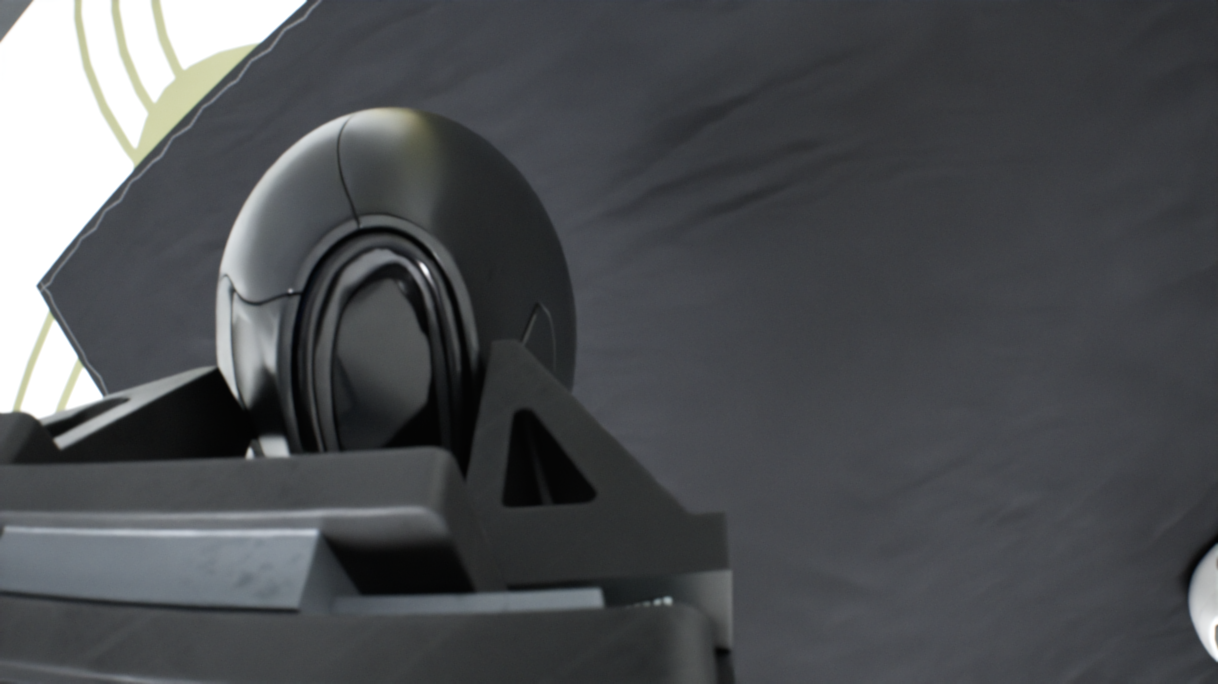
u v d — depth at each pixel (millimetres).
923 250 467
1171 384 461
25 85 514
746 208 475
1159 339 458
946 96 452
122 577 64
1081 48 438
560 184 484
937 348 475
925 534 493
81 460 89
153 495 68
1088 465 475
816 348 483
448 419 121
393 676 53
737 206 475
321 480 68
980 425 479
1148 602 483
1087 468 475
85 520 68
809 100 462
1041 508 482
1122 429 469
